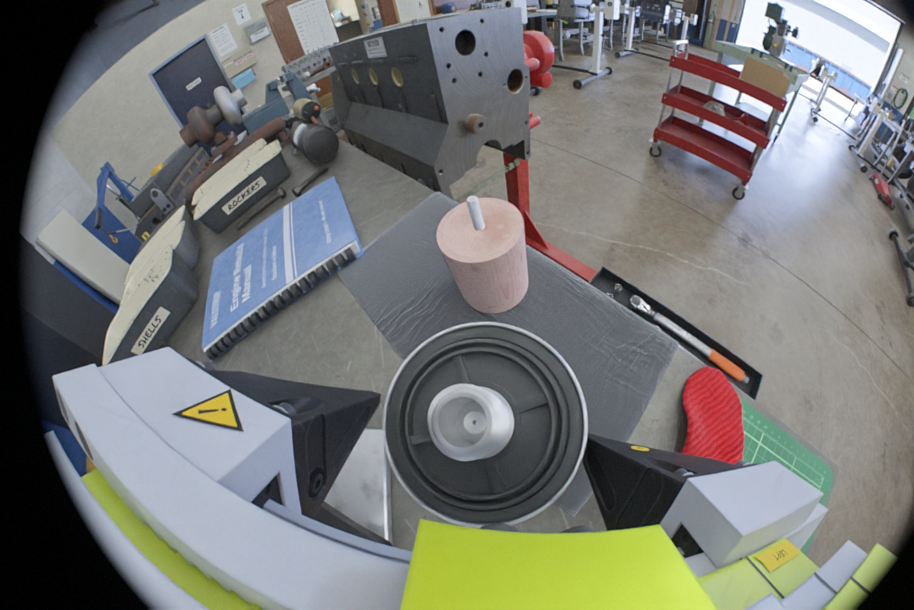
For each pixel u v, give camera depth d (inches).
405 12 131.35
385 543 5.15
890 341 27.38
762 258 47.41
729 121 47.38
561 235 55.80
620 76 121.32
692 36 224.64
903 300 30.92
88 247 35.62
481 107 16.28
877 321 31.45
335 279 11.65
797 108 117.61
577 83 104.86
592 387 8.05
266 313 10.37
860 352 29.57
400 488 6.66
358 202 14.93
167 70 55.28
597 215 58.35
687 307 43.56
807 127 96.31
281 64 105.59
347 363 9.22
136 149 59.68
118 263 53.33
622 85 111.32
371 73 17.06
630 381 7.97
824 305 38.02
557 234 56.05
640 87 110.10
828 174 67.01
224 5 57.72
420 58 12.48
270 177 17.35
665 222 55.68
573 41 151.86
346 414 2.60
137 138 57.62
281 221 14.00
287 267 11.50
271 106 28.99
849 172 69.13
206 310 10.53
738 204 57.79
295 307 10.93
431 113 15.68
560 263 43.92
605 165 69.39
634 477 2.46
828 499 3.72
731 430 6.19
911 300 28.02
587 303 9.71
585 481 6.42
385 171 16.58
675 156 71.28
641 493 2.26
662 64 146.01
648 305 31.56
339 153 19.69
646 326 8.89
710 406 6.89
